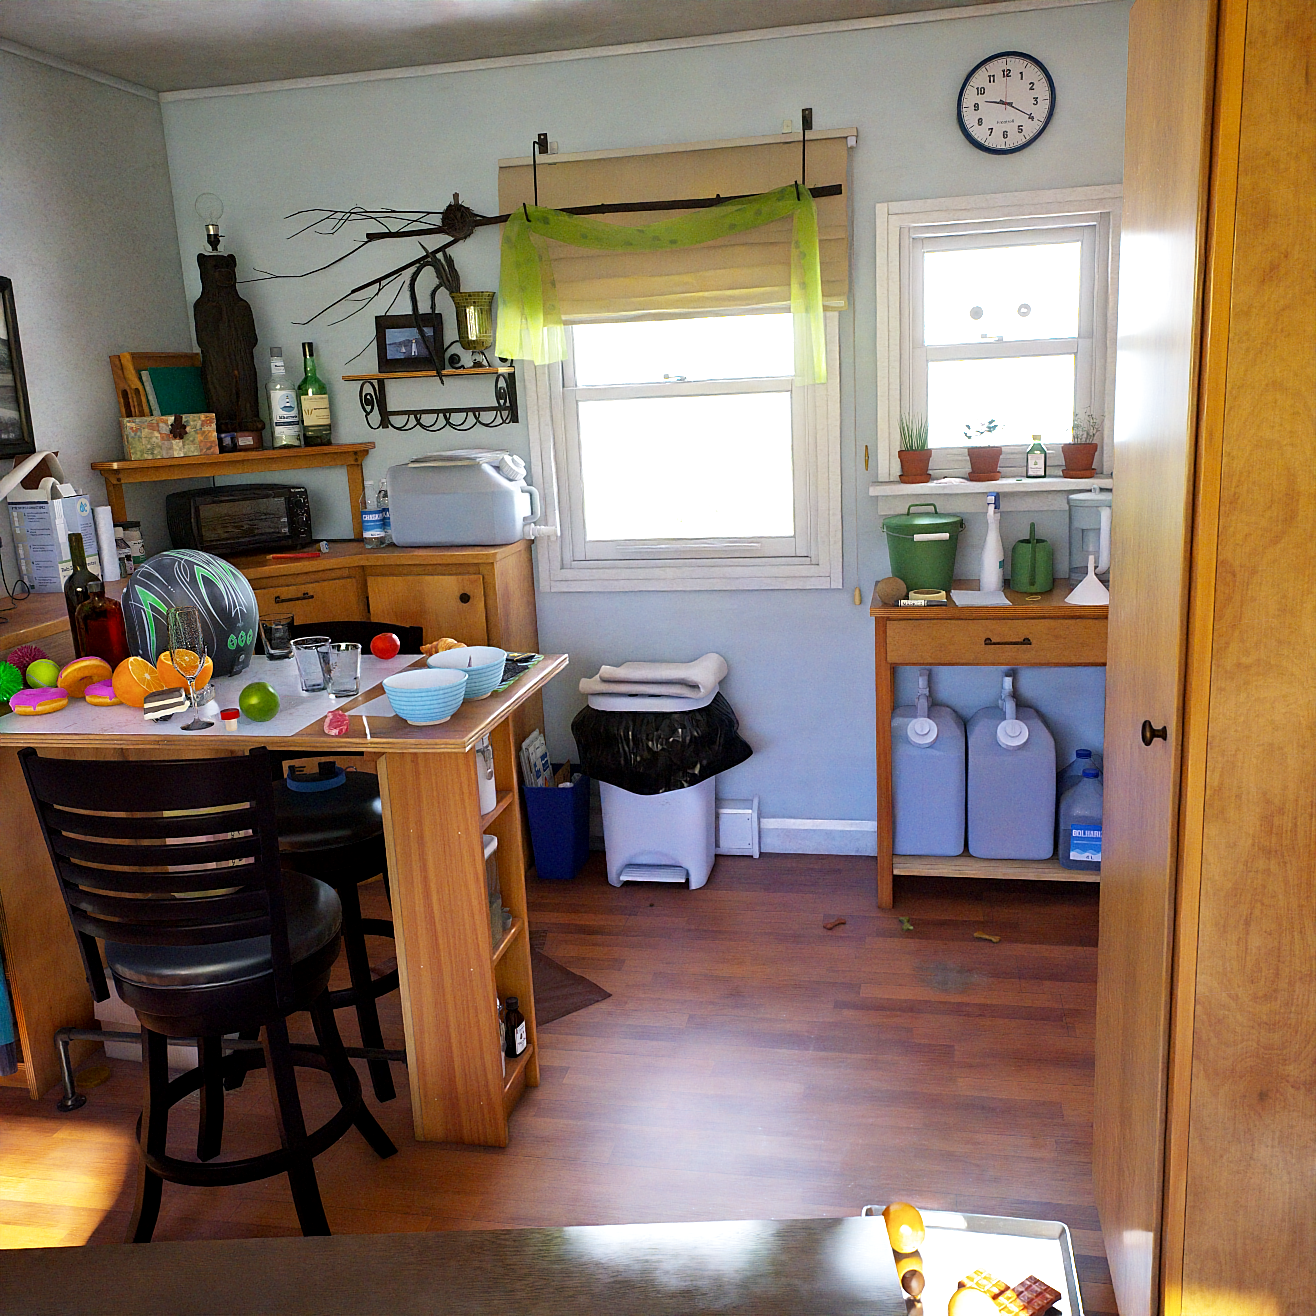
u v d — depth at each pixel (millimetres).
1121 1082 1820
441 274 3626
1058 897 3509
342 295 3820
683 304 3546
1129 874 1740
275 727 2228
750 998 3036
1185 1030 1478
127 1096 2755
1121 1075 1820
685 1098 2636
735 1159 2426
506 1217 2294
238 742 2181
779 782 3891
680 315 3554
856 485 3635
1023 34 3282
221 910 1972
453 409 3825
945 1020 2892
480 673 2301
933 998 2993
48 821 2000
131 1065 2881
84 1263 1573
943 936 3308
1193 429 1354
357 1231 2278
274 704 2245
